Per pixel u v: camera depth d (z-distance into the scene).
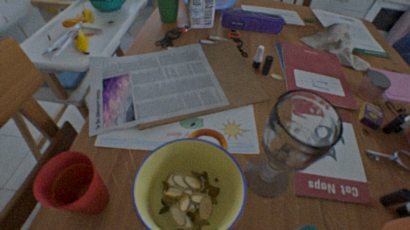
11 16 0.641
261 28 0.615
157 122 0.393
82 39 0.499
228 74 0.490
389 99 0.495
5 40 0.289
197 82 0.466
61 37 0.495
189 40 0.575
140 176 0.257
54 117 0.985
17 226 0.358
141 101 0.420
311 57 0.566
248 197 0.325
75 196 0.290
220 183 0.315
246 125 0.411
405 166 0.371
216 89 0.458
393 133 0.433
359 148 0.399
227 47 0.543
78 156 0.258
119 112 0.403
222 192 0.309
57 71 0.490
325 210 0.318
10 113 0.311
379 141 0.414
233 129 0.403
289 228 0.298
